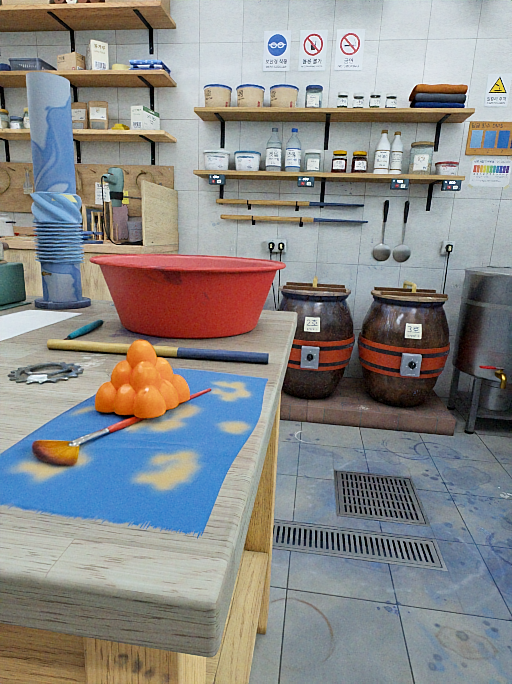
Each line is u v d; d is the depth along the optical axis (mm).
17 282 919
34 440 343
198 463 318
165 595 204
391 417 2259
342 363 2340
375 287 2433
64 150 841
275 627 1108
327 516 1556
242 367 551
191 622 204
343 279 2695
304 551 1379
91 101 2546
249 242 2723
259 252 2728
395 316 2212
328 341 2255
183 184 2696
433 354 2195
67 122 838
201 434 364
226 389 471
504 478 1855
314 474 1826
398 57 2378
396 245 2606
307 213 2634
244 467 316
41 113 810
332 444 2097
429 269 2612
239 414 407
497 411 2295
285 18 2409
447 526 1527
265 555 1017
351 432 2235
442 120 2353
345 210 2600
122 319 721
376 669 1011
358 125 2483
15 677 279
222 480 298
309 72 2455
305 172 2385
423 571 1315
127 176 2715
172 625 206
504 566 1349
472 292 2206
